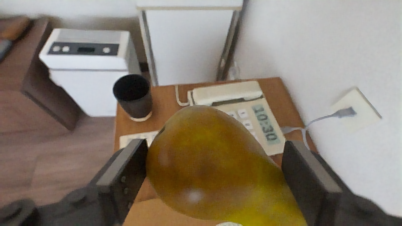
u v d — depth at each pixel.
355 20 0.348
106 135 1.157
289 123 0.499
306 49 0.474
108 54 0.798
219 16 0.747
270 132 0.439
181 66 0.956
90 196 0.064
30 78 0.790
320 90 0.443
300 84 0.508
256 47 0.728
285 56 0.559
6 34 0.804
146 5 0.658
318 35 0.433
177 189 0.079
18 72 0.751
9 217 0.056
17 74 0.746
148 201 0.364
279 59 0.590
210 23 0.768
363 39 0.337
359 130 0.361
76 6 0.963
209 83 0.543
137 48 1.258
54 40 0.811
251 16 0.743
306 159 0.082
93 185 0.075
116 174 0.075
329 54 0.410
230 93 0.460
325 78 0.426
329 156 0.437
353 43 0.356
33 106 0.817
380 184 0.333
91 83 0.906
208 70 1.021
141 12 0.743
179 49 0.857
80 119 1.195
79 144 1.111
